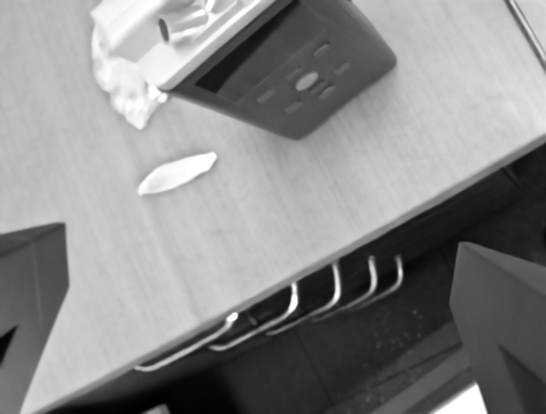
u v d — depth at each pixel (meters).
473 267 0.097
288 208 0.370
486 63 0.353
